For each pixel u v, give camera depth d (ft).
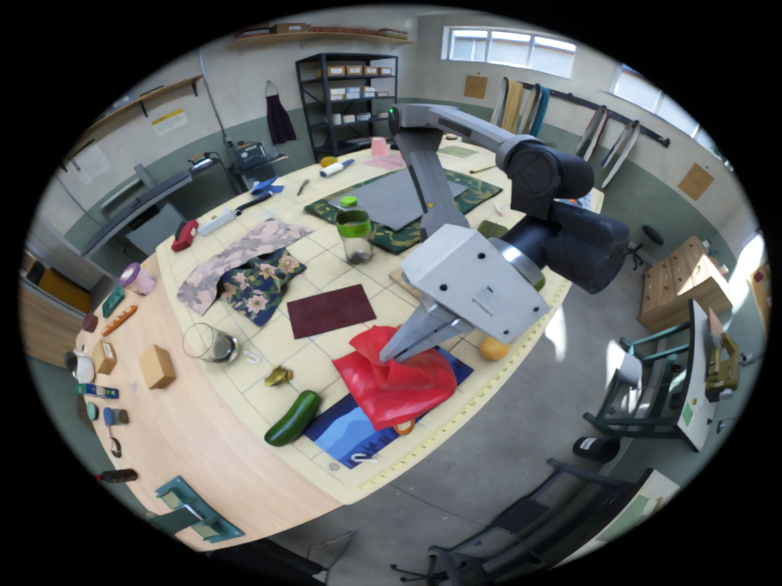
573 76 2.063
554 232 0.533
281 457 0.965
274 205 2.238
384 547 1.704
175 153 3.269
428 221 1.126
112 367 1.131
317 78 3.183
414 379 0.844
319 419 1.119
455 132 0.610
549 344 4.238
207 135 3.533
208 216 2.225
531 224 0.568
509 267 0.563
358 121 5.441
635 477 1.376
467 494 2.561
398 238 1.822
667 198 3.549
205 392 1.200
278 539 1.561
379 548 1.678
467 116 0.572
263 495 0.804
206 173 4.643
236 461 0.938
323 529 1.967
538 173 0.423
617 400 3.353
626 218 5.594
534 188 0.464
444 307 0.685
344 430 1.089
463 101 5.722
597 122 3.339
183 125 2.657
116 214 3.044
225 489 0.770
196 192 4.905
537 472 2.688
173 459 0.815
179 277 1.683
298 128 5.429
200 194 5.076
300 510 0.767
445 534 1.930
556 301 1.578
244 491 0.795
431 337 0.748
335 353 1.359
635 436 2.137
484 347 1.269
